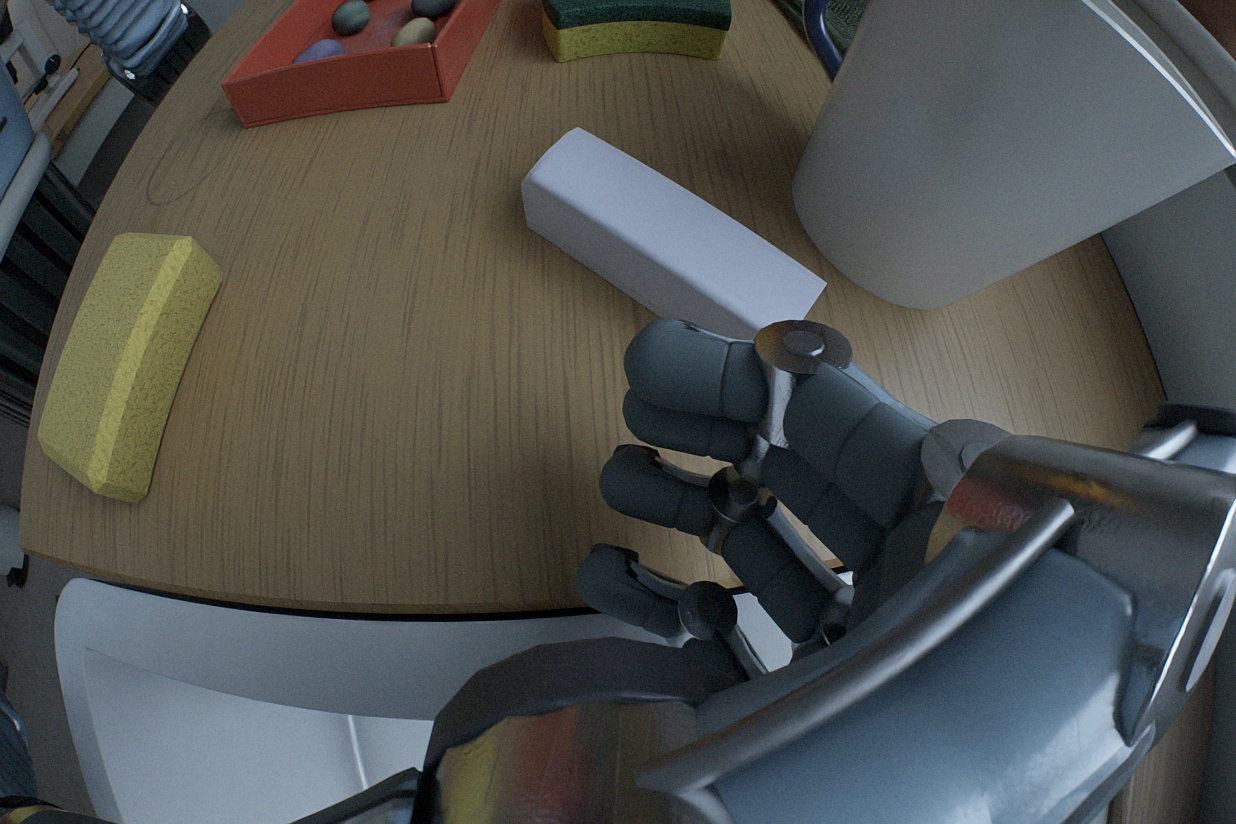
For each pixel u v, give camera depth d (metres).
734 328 0.125
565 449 0.126
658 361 0.076
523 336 0.135
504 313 0.136
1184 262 0.169
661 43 0.190
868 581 0.067
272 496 0.104
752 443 0.090
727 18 0.177
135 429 0.082
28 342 0.119
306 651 0.092
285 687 0.086
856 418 0.061
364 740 0.243
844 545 0.075
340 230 0.135
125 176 0.121
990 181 0.101
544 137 0.163
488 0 0.175
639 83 0.184
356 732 0.244
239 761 0.125
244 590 0.092
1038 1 0.059
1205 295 0.158
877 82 0.107
